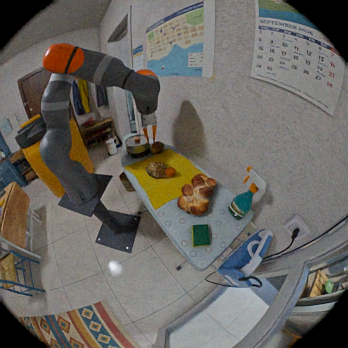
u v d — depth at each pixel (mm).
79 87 1606
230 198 525
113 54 1173
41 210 1257
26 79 725
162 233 1223
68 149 465
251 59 226
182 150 821
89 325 390
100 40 1162
